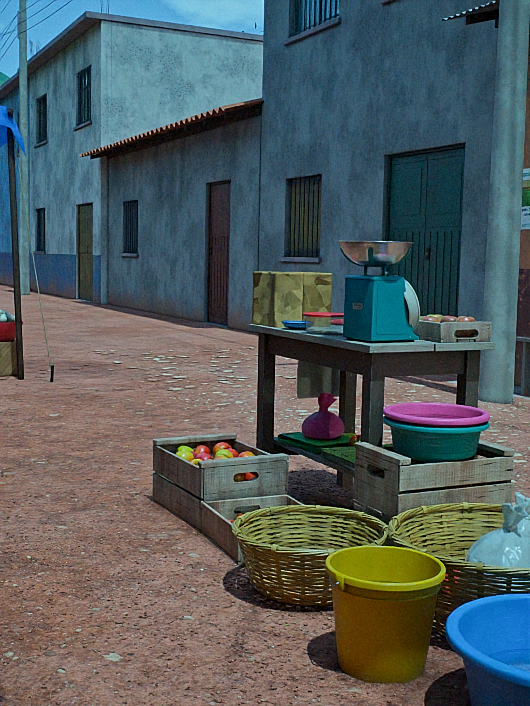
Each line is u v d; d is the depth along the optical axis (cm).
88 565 299.8
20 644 238.1
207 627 251.2
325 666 228.8
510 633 219.8
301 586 261.6
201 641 242.2
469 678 198.7
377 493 293.2
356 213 989.9
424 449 289.8
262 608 266.2
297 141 1104.2
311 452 365.2
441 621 243.8
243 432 529.4
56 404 613.6
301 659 233.0
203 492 334.6
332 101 1029.0
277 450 393.1
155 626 251.4
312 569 259.0
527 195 732.6
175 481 354.8
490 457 308.1
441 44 850.7
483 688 192.3
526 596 221.9
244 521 288.3
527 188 732.4
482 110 801.7
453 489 290.8
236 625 253.0
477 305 814.5
